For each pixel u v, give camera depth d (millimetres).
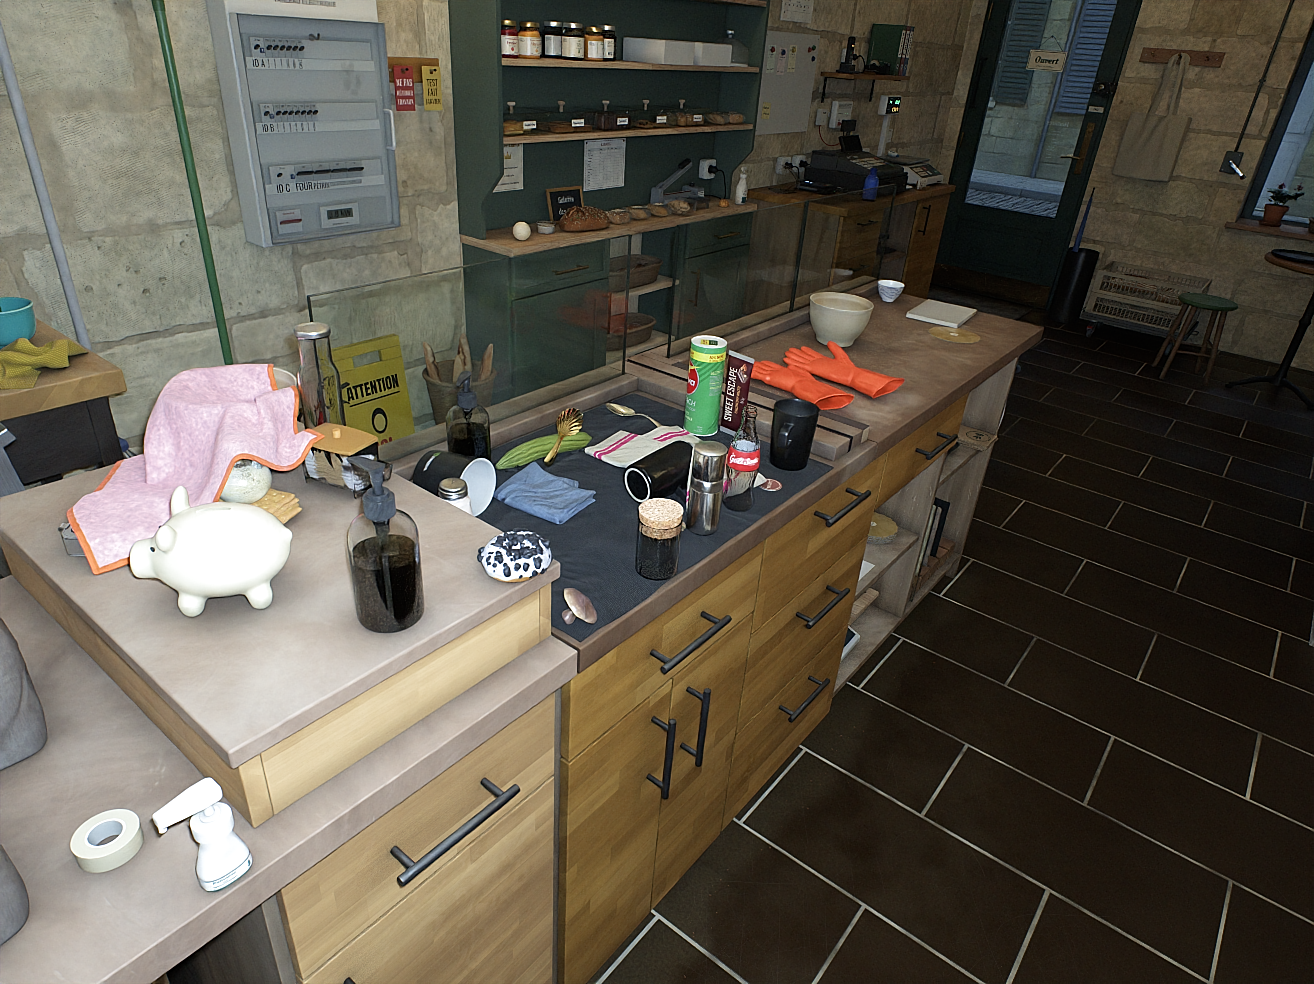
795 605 1650
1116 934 1725
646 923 1677
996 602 2752
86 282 2106
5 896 654
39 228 1993
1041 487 3520
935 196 4806
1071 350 5242
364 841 869
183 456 1058
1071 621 2686
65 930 676
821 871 1810
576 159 3262
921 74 5425
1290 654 2610
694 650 1245
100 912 691
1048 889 1810
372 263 2734
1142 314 5261
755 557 1412
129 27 1994
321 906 851
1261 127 4955
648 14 3295
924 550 2624
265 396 1075
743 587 1416
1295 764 2190
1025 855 1882
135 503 984
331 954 891
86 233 2072
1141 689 2414
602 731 1198
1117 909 1777
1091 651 2555
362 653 828
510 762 1036
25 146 1845
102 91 1995
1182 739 2244
